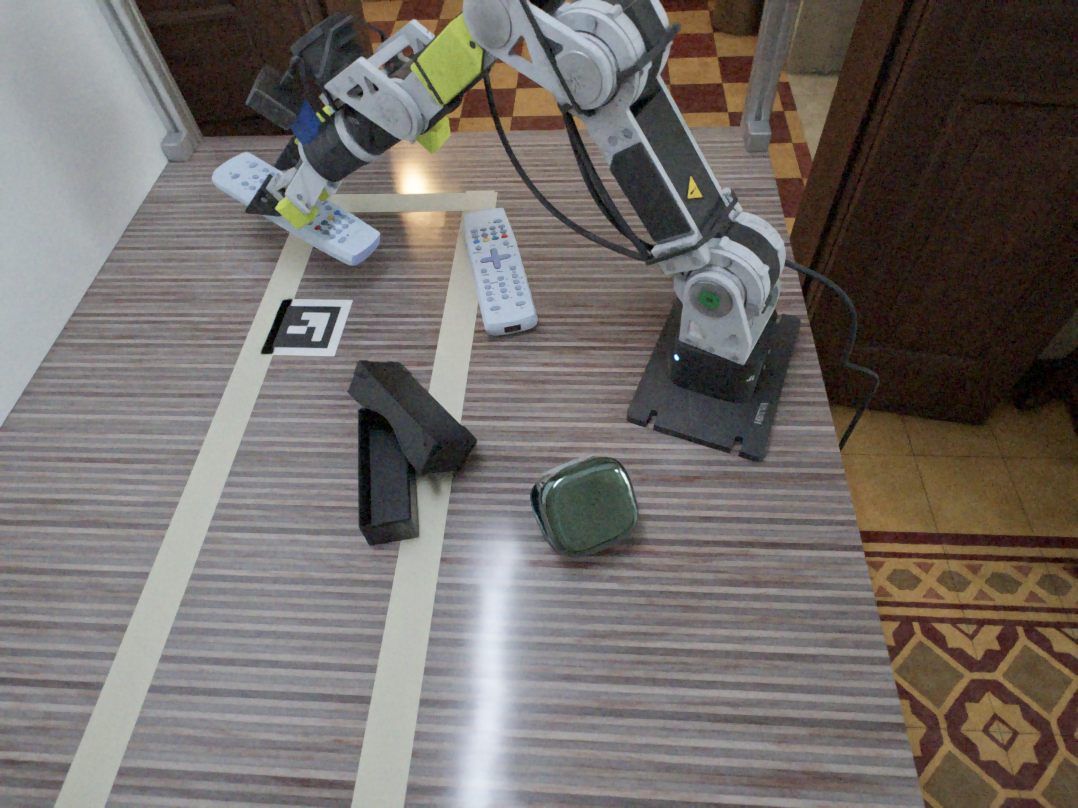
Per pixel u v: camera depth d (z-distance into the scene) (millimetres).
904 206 1194
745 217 547
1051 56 958
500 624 534
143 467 643
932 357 1464
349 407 670
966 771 1193
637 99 485
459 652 523
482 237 775
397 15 3039
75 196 775
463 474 617
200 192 896
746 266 523
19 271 701
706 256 527
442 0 3101
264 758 487
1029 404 1594
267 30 1015
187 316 760
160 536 598
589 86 464
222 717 506
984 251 1231
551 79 478
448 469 596
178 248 831
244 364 712
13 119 691
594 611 536
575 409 653
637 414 634
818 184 1444
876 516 1487
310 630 541
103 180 818
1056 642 1311
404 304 750
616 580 550
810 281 1488
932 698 1265
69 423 679
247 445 651
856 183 1235
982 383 1488
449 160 905
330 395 681
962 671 1290
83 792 481
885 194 1184
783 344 673
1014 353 1400
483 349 705
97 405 691
